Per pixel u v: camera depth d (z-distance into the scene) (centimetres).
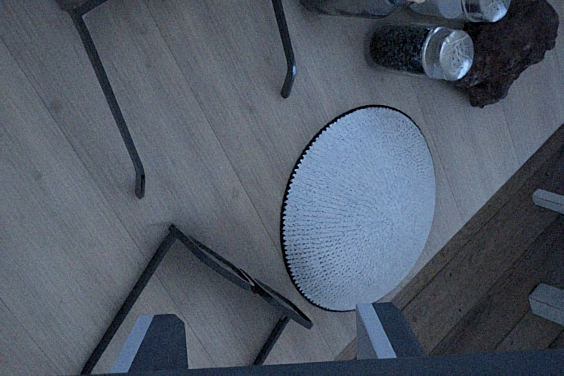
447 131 71.3
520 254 214.2
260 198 60.3
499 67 66.4
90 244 52.7
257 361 63.0
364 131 63.6
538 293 218.9
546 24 64.8
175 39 53.1
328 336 67.9
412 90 67.5
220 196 58.1
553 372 10.0
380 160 63.3
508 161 77.5
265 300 62.8
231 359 62.0
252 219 60.3
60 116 49.5
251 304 62.0
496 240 206.3
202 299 59.1
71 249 51.9
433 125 70.0
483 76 66.2
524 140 78.3
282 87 58.5
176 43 53.2
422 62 58.8
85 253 52.6
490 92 68.7
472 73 65.2
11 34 46.6
